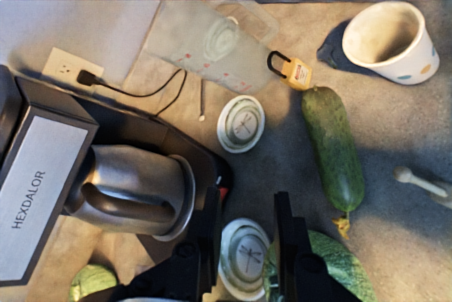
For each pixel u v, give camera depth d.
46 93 0.431
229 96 0.590
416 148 0.343
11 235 0.348
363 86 0.409
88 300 0.127
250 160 0.502
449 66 0.348
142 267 0.561
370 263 0.339
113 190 0.436
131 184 0.448
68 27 0.660
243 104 0.538
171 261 0.133
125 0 0.710
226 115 0.555
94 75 0.679
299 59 0.500
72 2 0.655
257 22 0.605
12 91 0.361
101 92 0.722
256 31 0.598
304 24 0.517
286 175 0.446
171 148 0.593
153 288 0.128
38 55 0.641
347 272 0.299
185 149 0.561
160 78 0.761
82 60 0.682
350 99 0.416
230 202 0.503
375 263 0.336
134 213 0.393
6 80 0.410
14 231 0.348
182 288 0.121
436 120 0.339
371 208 0.354
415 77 0.348
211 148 0.578
